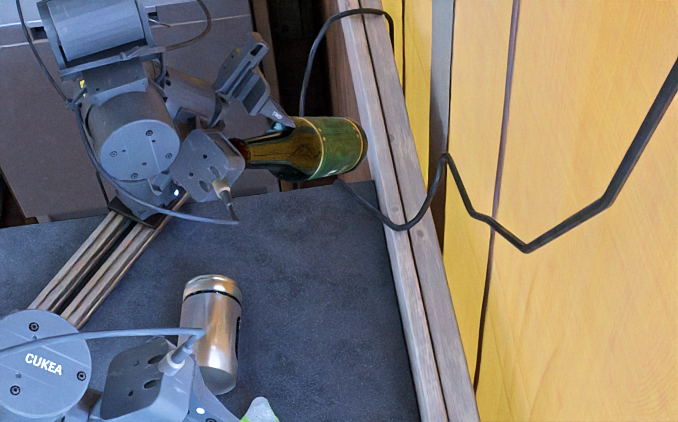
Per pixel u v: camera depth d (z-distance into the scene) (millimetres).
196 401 652
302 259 1094
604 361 621
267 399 987
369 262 1085
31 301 1081
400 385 987
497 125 866
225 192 753
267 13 1860
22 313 535
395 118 1131
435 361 936
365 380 993
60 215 2332
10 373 517
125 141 716
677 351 487
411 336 954
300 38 2724
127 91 726
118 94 725
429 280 986
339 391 987
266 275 1083
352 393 985
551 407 786
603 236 591
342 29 1444
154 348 564
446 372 919
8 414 514
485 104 903
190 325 978
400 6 1409
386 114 1136
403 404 974
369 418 966
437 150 1212
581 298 656
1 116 1971
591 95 578
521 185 787
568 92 618
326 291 1065
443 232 1275
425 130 1328
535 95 704
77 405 591
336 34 1627
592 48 564
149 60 787
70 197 2187
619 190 481
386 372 997
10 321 530
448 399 902
